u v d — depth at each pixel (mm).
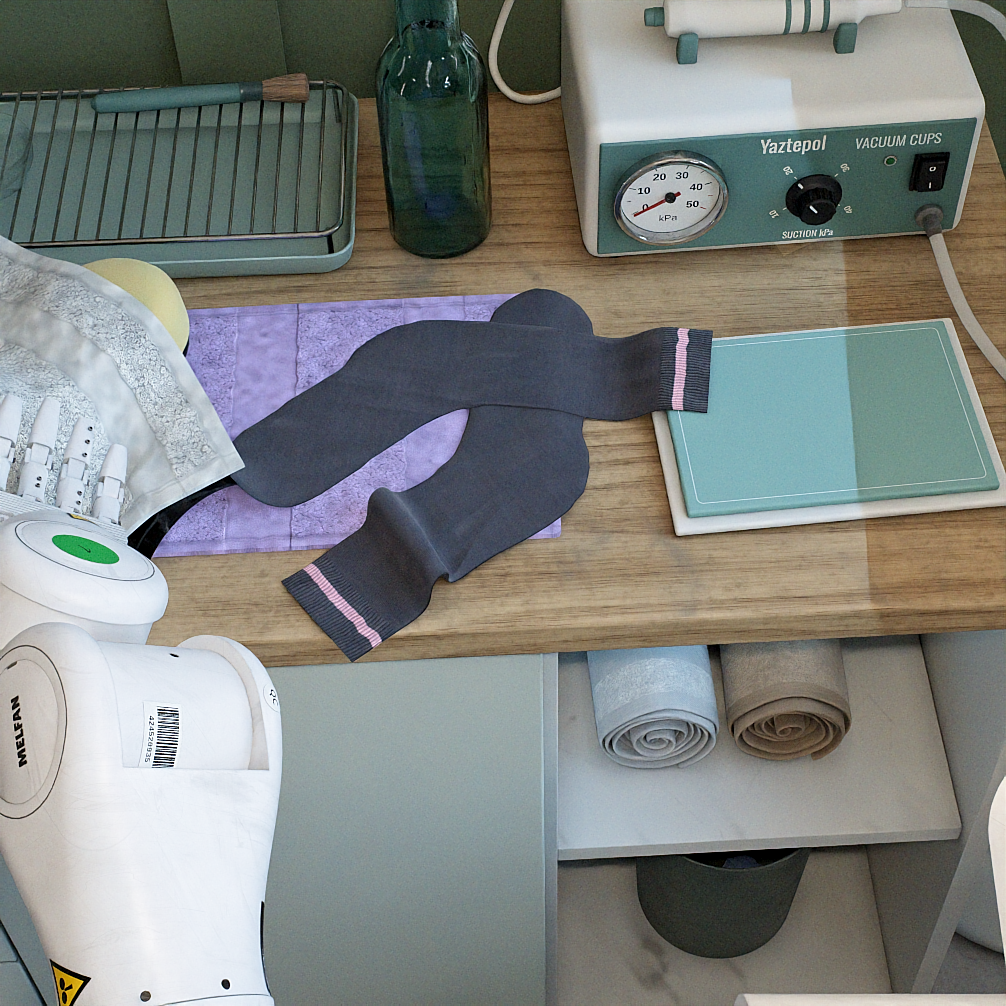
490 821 1232
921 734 1390
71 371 1063
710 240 1175
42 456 963
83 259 1204
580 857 1348
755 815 1350
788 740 1370
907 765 1374
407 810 1215
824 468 1064
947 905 1415
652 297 1175
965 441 1075
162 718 683
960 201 1170
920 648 1439
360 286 1187
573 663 1438
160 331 1077
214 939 660
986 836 1327
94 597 720
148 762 678
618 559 1045
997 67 1360
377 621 1019
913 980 1530
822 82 1123
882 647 1441
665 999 1615
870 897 1671
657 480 1081
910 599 1023
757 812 1352
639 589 1031
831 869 1690
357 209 1233
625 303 1172
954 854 1371
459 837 1248
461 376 1126
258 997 663
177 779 671
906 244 1201
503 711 1123
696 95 1117
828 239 1187
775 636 1036
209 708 701
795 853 1480
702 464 1068
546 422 1102
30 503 889
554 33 1317
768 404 1096
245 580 1041
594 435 1103
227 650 731
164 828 661
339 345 1149
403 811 1216
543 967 1422
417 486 1073
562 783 1371
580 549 1050
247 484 1062
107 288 1092
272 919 1333
